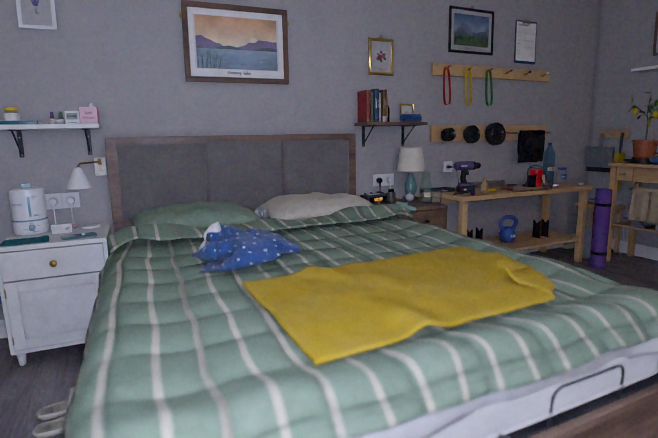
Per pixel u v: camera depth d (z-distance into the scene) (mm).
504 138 3391
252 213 2266
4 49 2116
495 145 3480
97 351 931
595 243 3296
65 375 1916
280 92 2713
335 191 2888
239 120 2638
